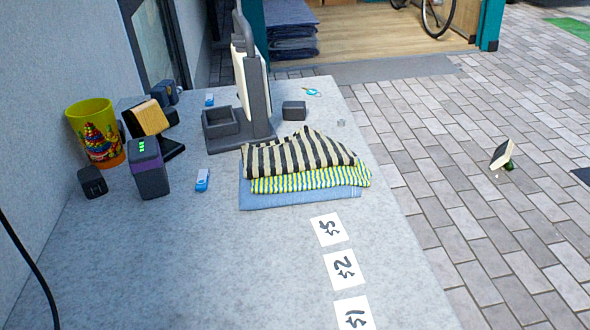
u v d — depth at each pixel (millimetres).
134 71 1253
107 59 1034
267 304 549
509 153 2099
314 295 560
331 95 1084
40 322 526
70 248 635
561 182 2043
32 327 520
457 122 2560
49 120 712
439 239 1727
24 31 667
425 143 2355
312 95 1085
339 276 584
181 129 943
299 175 753
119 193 748
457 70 3242
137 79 1274
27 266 594
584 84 3027
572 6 4948
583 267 1590
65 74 794
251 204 697
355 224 677
